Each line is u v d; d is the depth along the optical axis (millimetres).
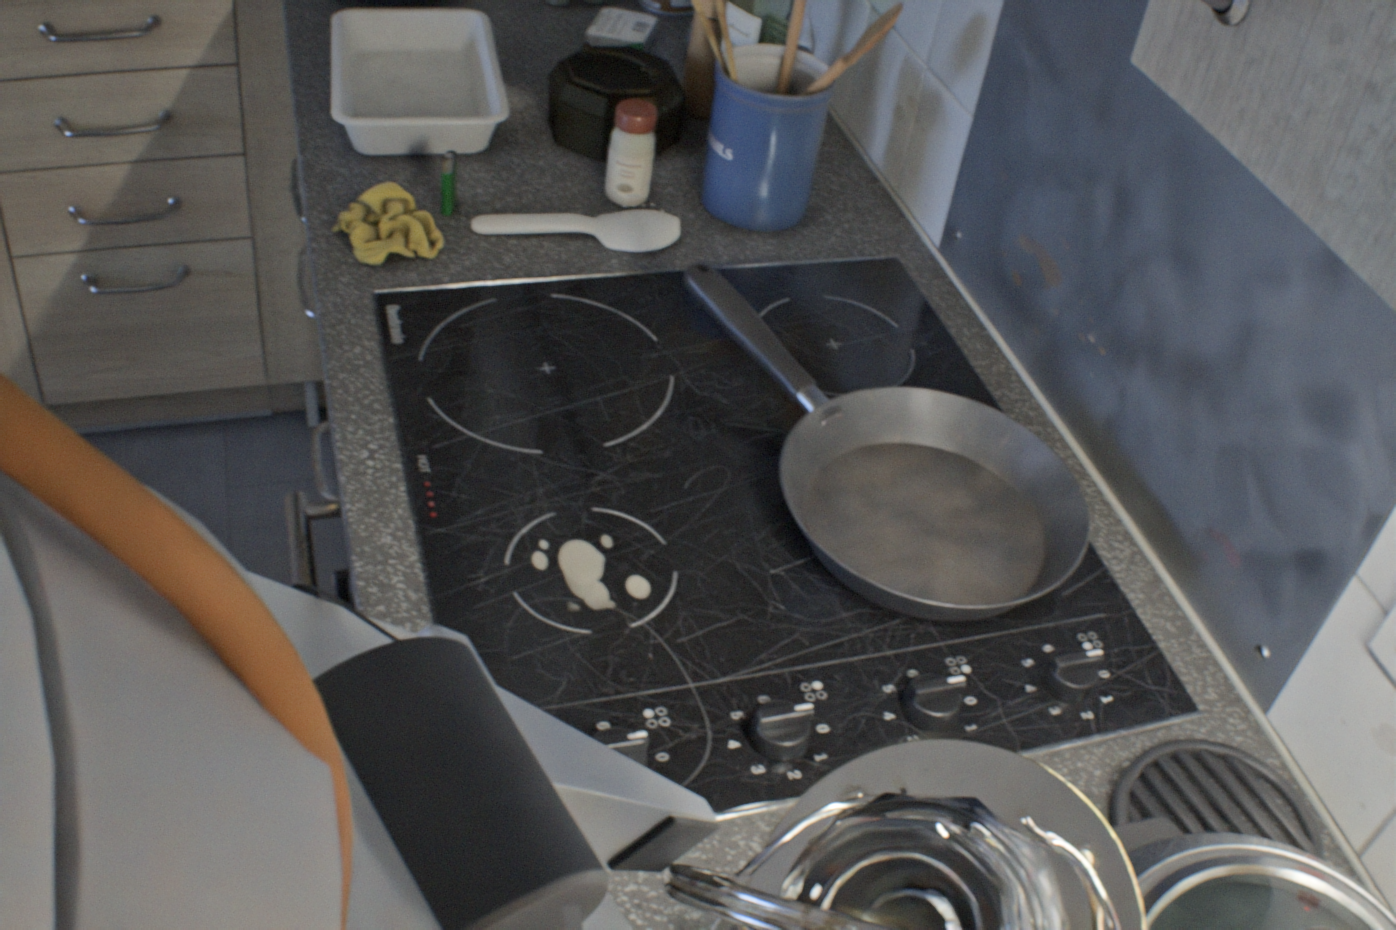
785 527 1016
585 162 1396
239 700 88
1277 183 433
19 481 76
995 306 1251
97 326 2080
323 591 165
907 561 998
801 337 1201
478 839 137
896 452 1091
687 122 1491
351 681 145
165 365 2170
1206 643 988
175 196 1975
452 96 1462
